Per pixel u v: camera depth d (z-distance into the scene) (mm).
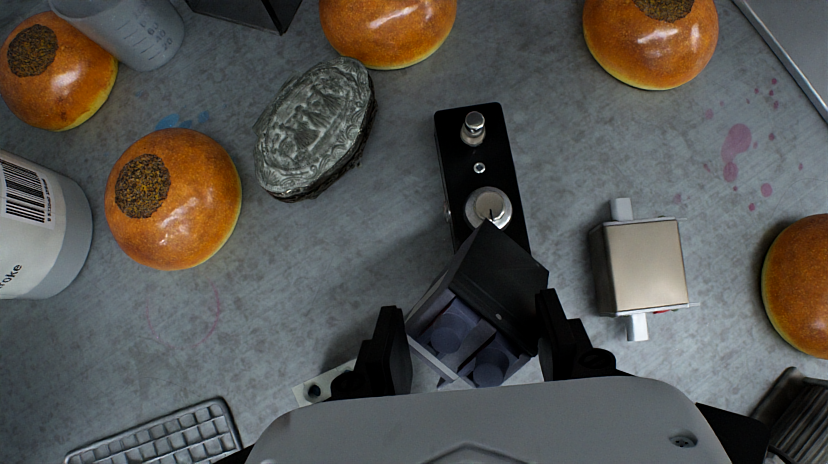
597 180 297
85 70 299
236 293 298
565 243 292
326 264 298
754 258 284
